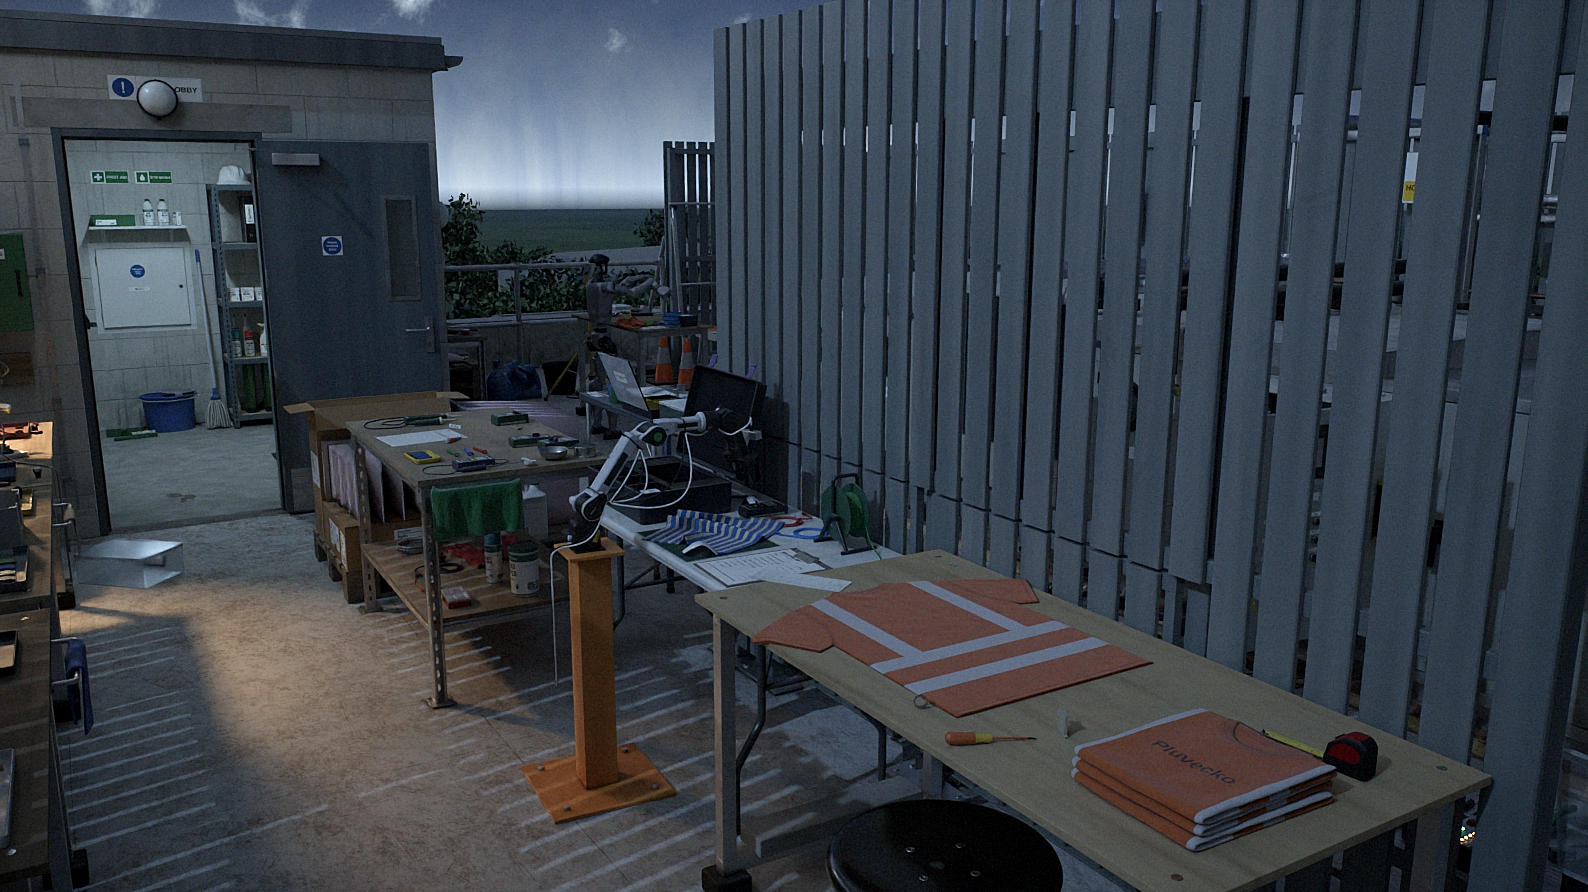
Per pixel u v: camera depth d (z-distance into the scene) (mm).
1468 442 2052
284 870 3206
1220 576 2537
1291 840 1855
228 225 9123
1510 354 1976
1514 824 2053
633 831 3404
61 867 2908
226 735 3993
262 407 9307
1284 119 2290
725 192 4233
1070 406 2869
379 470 5240
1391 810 1945
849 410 3697
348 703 4243
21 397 5966
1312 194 2256
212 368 9040
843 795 3301
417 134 6711
